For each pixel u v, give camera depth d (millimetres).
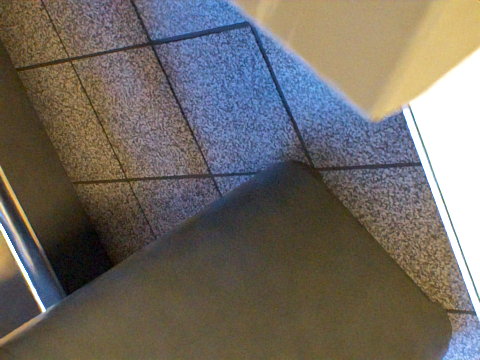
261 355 1324
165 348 1281
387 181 1423
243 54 1485
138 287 1308
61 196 1919
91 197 1917
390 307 1427
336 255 1435
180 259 1348
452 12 105
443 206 273
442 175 267
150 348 1274
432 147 265
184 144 1668
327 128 1448
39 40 1787
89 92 1766
